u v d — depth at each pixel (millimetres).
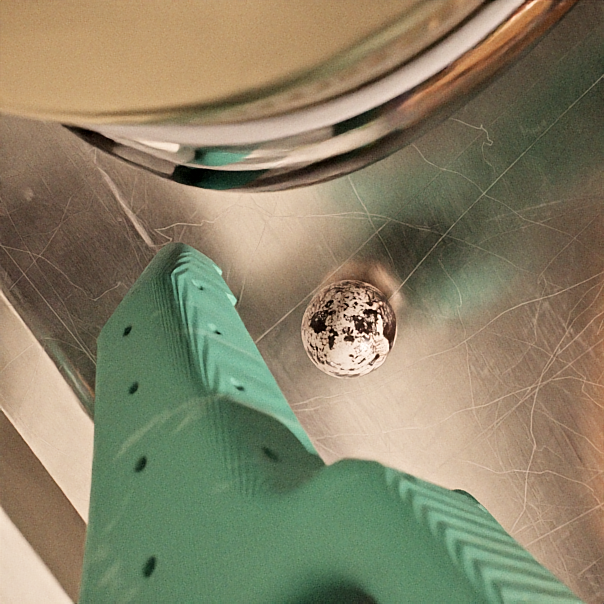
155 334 63
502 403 174
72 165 153
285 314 174
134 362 63
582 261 159
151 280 70
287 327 175
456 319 168
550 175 154
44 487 168
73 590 162
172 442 51
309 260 168
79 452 123
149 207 169
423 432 180
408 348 172
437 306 167
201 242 170
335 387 179
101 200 158
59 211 139
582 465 177
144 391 58
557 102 148
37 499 165
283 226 166
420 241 163
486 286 164
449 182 157
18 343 117
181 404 53
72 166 153
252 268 170
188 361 57
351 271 167
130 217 169
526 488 181
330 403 180
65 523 169
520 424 175
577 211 156
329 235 165
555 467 178
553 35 144
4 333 117
